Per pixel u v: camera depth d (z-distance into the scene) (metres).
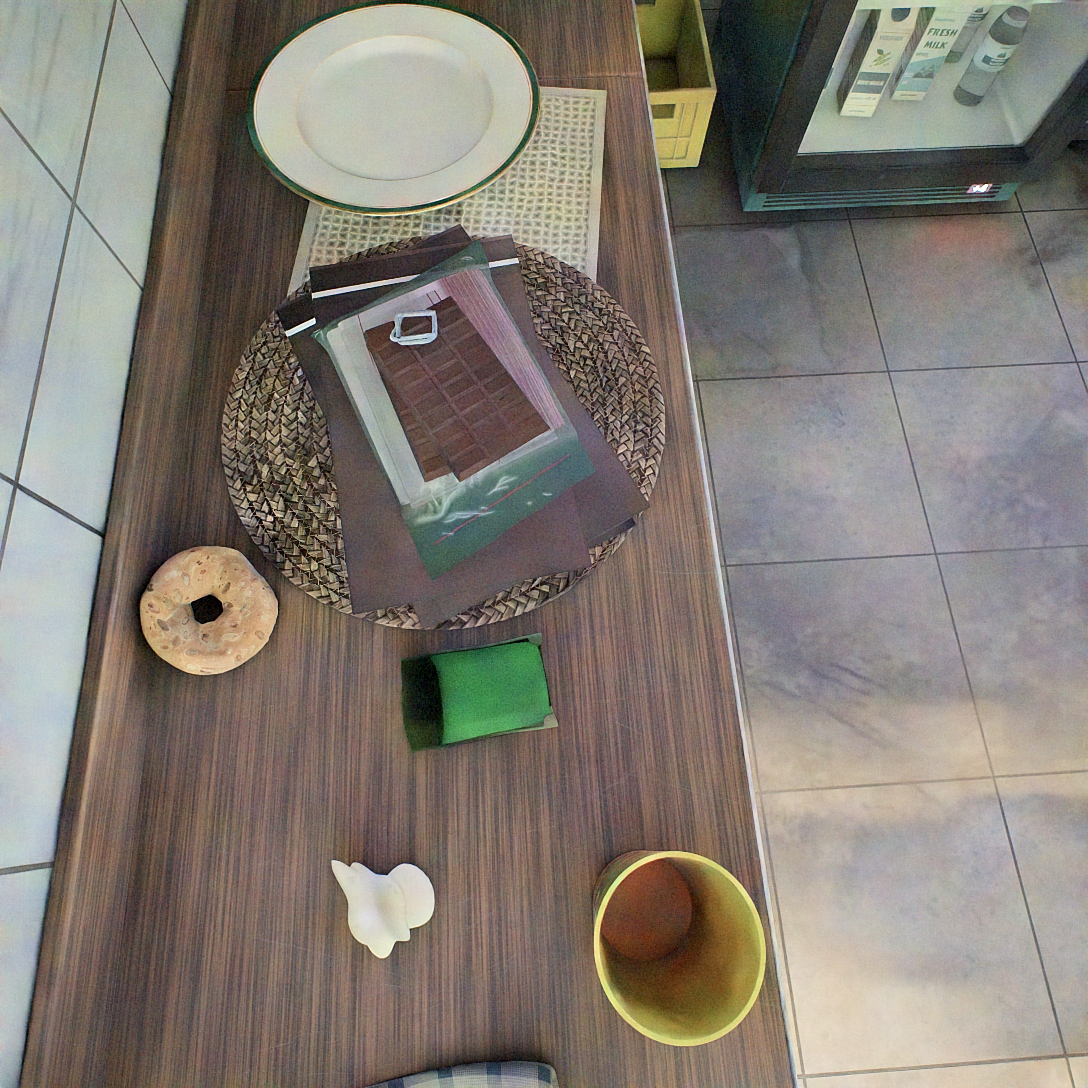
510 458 0.540
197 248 0.602
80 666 0.441
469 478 0.535
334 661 0.502
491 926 0.447
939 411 1.441
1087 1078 1.062
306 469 0.546
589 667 0.502
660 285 0.613
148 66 0.568
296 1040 0.426
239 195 0.642
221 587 0.489
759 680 1.256
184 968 0.438
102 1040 0.417
